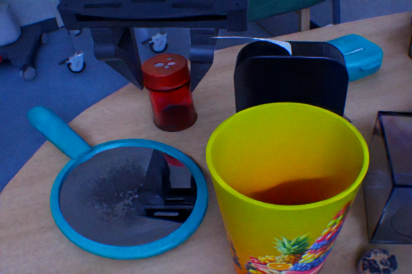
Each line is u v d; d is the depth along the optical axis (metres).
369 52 0.441
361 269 0.258
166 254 0.297
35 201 0.351
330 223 0.188
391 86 0.432
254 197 0.275
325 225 0.187
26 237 0.319
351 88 0.435
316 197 0.262
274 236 0.191
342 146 0.218
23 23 2.344
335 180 0.235
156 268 0.288
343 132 0.212
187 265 0.288
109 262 0.295
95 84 1.871
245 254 0.225
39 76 2.004
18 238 0.319
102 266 0.293
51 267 0.294
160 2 0.291
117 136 0.410
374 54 0.437
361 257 0.276
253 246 0.209
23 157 1.516
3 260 0.302
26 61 1.912
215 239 0.304
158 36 1.969
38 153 0.402
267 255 0.210
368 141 0.368
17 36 2.060
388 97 0.417
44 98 1.831
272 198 0.281
